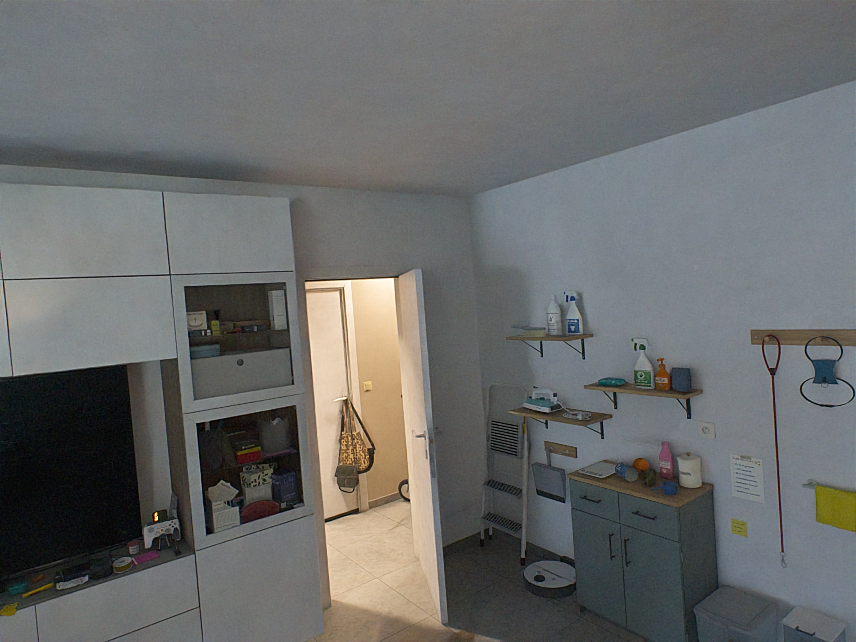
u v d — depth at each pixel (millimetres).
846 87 2237
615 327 3193
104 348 2339
